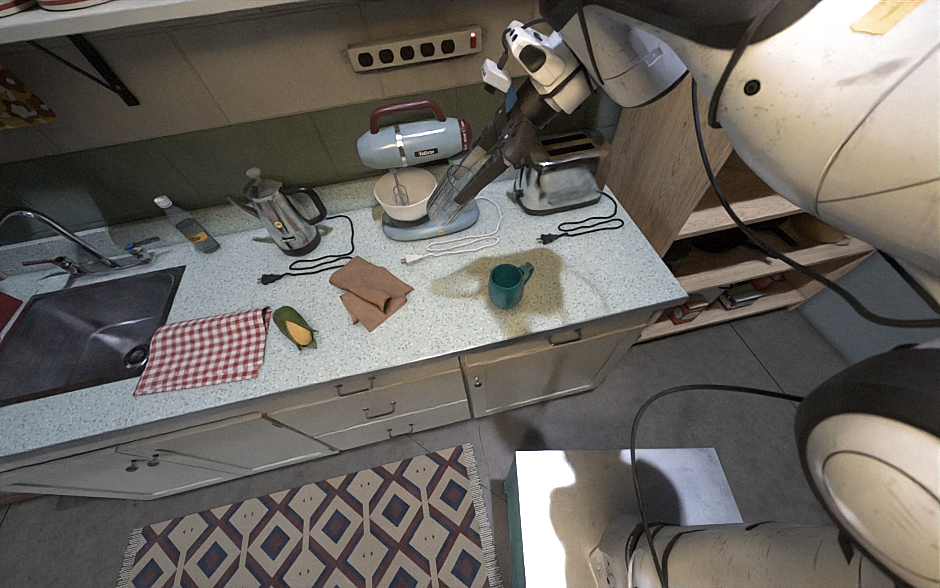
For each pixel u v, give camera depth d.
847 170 0.157
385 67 0.835
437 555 1.297
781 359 1.662
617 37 0.299
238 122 0.861
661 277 0.898
